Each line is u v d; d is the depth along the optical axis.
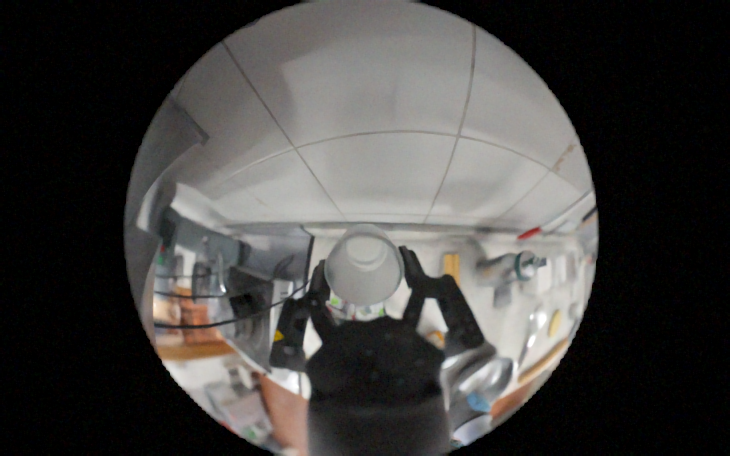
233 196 0.278
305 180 0.223
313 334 0.359
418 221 0.331
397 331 0.062
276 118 0.106
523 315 0.204
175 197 0.249
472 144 0.109
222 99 0.054
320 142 0.147
